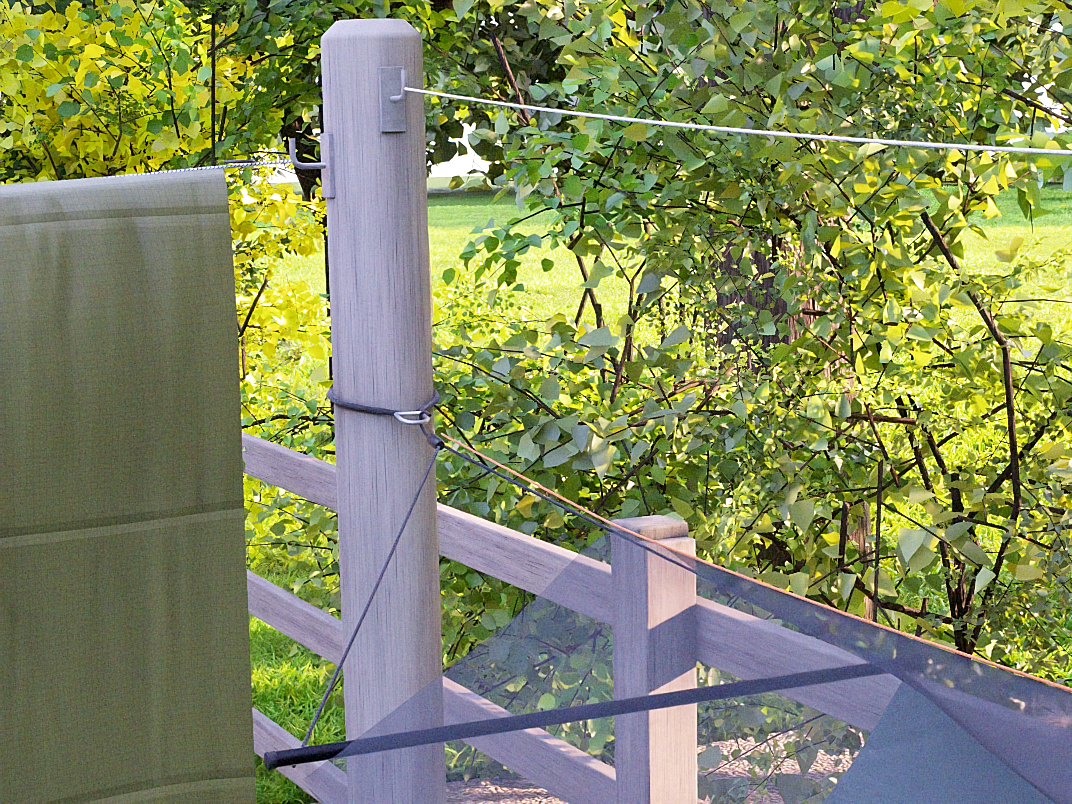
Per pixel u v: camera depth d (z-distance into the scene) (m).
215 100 10.016
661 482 5.007
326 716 6.804
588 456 4.739
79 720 2.802
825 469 5.178
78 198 2.765
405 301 2.896
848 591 4.512
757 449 4.585
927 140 4.350
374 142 2.862
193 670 2.853
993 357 4.853
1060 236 32.257
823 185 4.407
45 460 2.747
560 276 26.236
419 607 2.947
